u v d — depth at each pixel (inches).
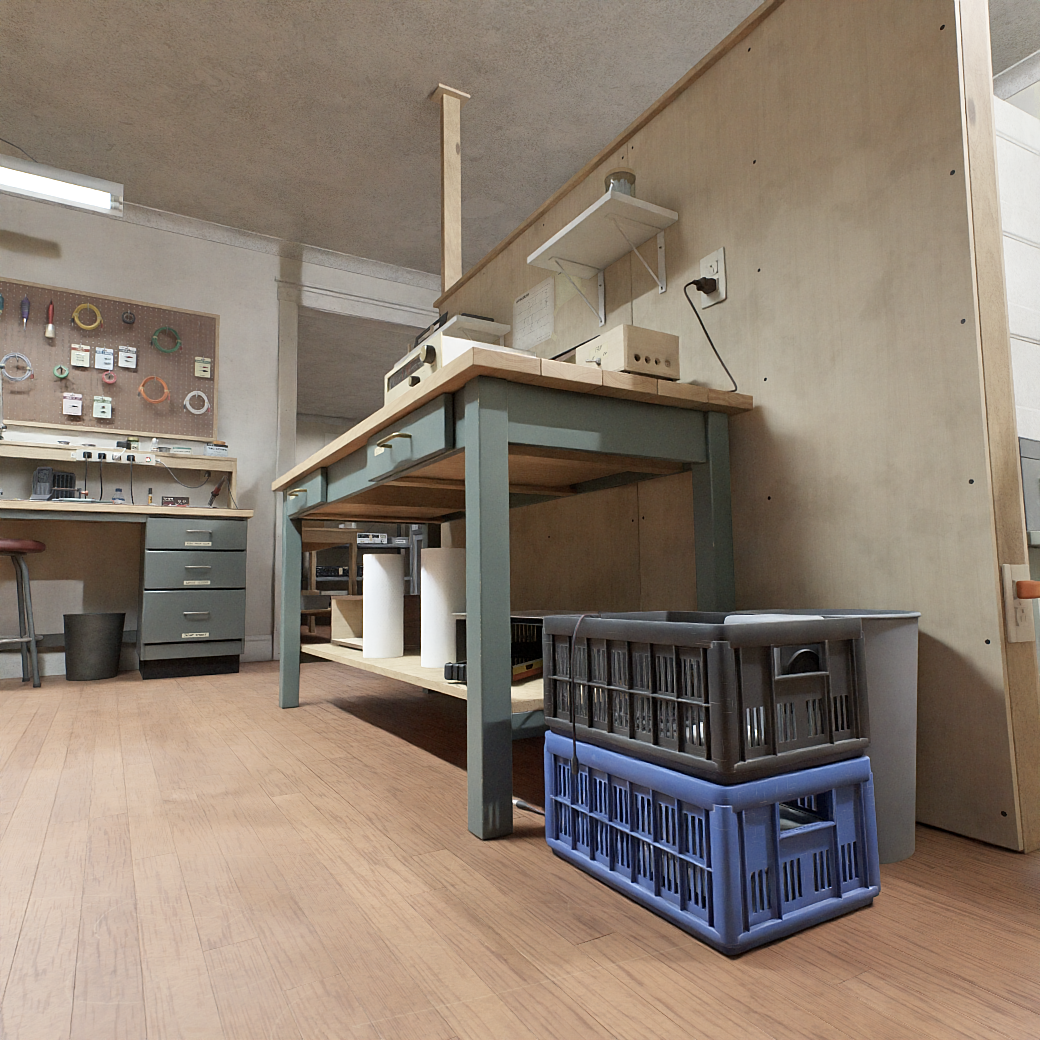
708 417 55.26
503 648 44.18
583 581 75.97
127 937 31.59
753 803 29.84
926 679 44.03
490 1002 26.04
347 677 122.65
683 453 54.02
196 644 128.28
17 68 110.65
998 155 96.65
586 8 100.05
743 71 58.92
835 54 51.40
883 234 47.58
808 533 51.71
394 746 68.16
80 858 41.11
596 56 108.92
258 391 160.08
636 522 68.64
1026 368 95.33
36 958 30.05
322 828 45.16
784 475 53.73
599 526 73.82
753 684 30.81
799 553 52.32
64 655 136.85
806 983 27.05
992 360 42.82
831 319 50.73
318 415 326.12
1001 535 41.54
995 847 40.63
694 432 54.81
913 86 46.26
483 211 152.37
